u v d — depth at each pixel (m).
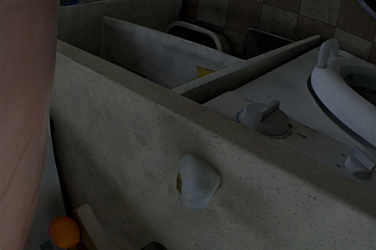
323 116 0.425
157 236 0.376
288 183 0.221
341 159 0.319
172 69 0.863
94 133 0.381
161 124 0.289
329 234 0.209
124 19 1.077
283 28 1.048
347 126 0.428
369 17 0.814
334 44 0.534
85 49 0.996
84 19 0.931
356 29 0.864
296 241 0.233
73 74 0.366
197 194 0.234
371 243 0.184
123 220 0.422
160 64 0.886
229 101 0.409
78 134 0.414
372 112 0.364
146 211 0.368
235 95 0.428
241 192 0.255
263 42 1.123
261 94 0.459
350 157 0.304
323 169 0.226
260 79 0.515
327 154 0.325
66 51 0.386
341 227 0.199
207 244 0.314
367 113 0.367
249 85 0.484
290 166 0.226
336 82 0.441
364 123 0.366
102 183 0.419
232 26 1.185
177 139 0.283
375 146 0.353
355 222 0.190
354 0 0.827
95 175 0.425
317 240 0.218
